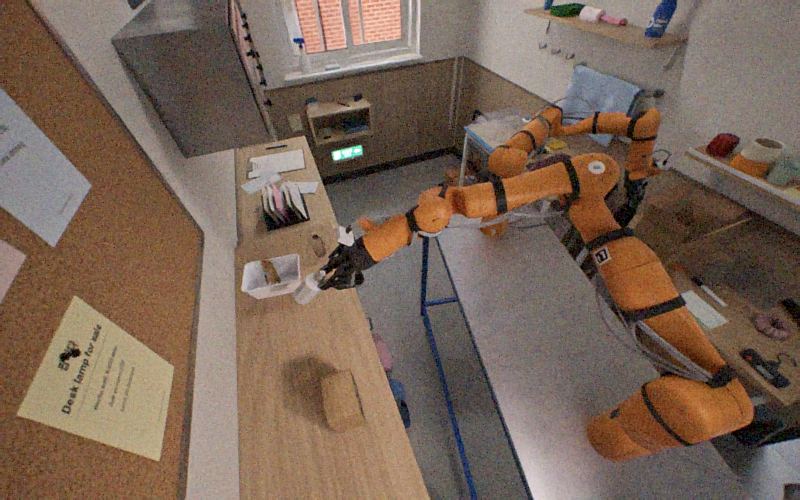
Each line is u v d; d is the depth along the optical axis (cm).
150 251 56.6
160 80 77.6
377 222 262.6
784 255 113.9
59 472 29.7
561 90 182.8
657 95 136.3
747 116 112.4
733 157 116.1
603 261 56.0
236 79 83.3
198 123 87.2
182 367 55.1
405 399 160.5
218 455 60.3
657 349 135.5
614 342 84.4
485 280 100.4
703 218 129.1
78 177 44.2
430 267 226.6
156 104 80.7
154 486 40.6
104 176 50.3
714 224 126.1
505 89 227.2
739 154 109.2
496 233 112.7
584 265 206.0
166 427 46.3
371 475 64.5
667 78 131.8
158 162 74.1
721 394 44.4
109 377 38.7
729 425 43.6
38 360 31.1
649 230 125.9
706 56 118.0
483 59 240.7
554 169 58.6
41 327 32.4
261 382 78.6
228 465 62.8
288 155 172.4
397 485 63.2
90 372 36.3
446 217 60.6
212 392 65.5
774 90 104.4
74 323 36.2
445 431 154.2
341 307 92.9
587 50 160.9
